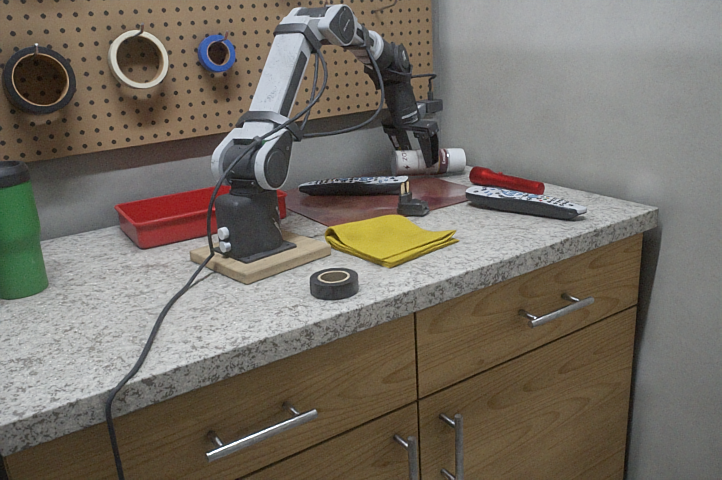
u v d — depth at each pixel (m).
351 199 1.257
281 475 0.828
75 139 1.105
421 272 0.893
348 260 0.953
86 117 1.106
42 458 0.656
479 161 1.478
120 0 1.092
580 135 1.232
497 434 1.049
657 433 1.237
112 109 1.126
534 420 1.095
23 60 1.031
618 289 1.139
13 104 1.028
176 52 1.162
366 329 0.848
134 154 1.186
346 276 0.852
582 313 1.098
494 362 1.003
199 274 0.935
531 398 1.076
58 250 1.076
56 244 1.107
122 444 0.700
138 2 1.108
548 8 1.228
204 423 0.749
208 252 0.971
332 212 1.180
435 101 1.353
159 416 0.716
